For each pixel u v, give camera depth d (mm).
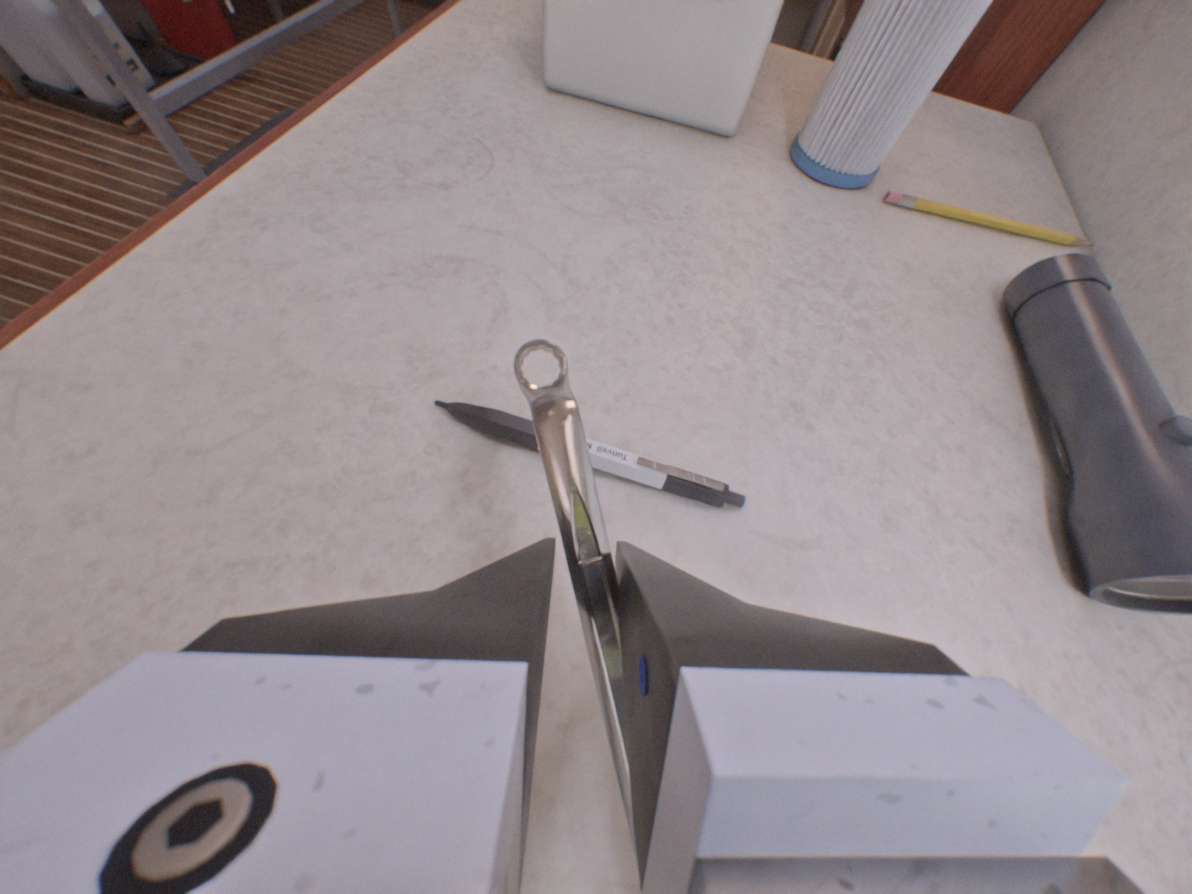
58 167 1251
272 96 1545
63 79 1313
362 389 172
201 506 144
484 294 204
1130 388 178
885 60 232
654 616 57
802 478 180
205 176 1278
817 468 183
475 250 217
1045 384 207
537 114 283
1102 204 302
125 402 157
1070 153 342
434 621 50
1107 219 295
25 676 118
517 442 164
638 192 258
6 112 1328
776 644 51
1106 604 172
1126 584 165
